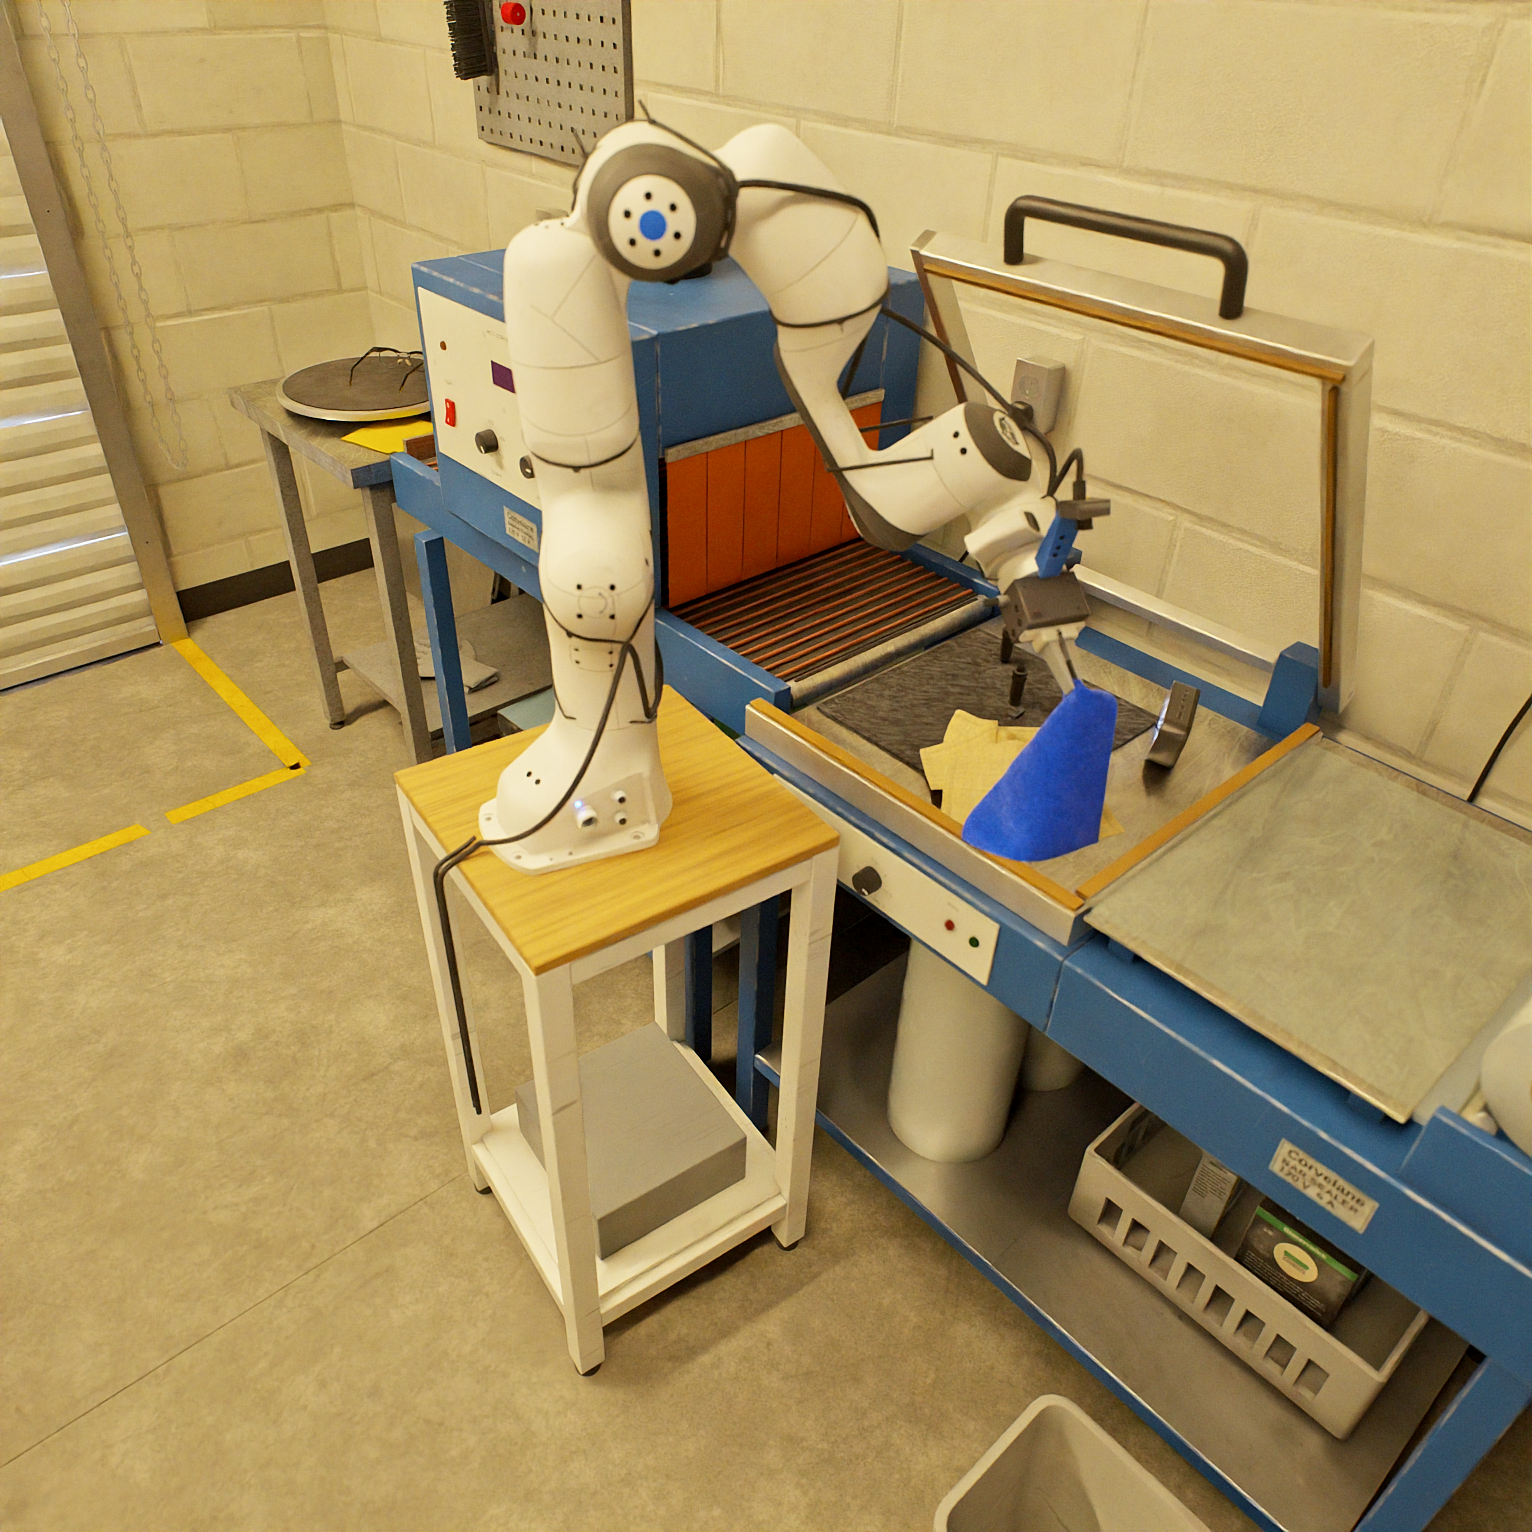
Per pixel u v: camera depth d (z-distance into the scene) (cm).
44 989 221.2
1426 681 148.1
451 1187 189.7
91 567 303.7
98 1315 170.8
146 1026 214.8
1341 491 117.2
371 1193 188.4
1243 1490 134.0
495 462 175.5
